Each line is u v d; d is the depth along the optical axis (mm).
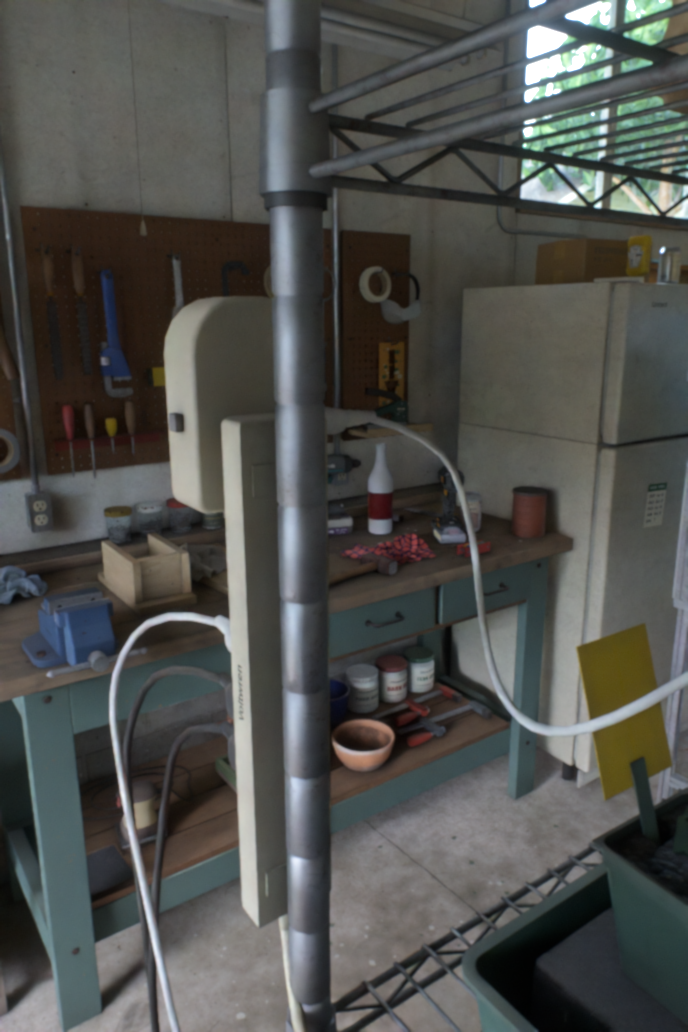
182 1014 1758
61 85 1932
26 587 1886
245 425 376
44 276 1934
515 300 2468
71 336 2046
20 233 1946
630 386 2224
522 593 2309
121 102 2022
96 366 2100
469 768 2418
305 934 438
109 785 2166
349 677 2546
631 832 425
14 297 1941
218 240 2227
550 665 2575
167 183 2135
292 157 330
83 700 1580
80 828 1635
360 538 2350
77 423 2102
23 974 1867
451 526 2297
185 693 1717
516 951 442
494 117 245
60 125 1949
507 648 2733
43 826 1585
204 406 395
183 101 2114
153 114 2075
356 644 1963
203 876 1898
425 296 2745
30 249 1945
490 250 2880
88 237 2020
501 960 435
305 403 363
